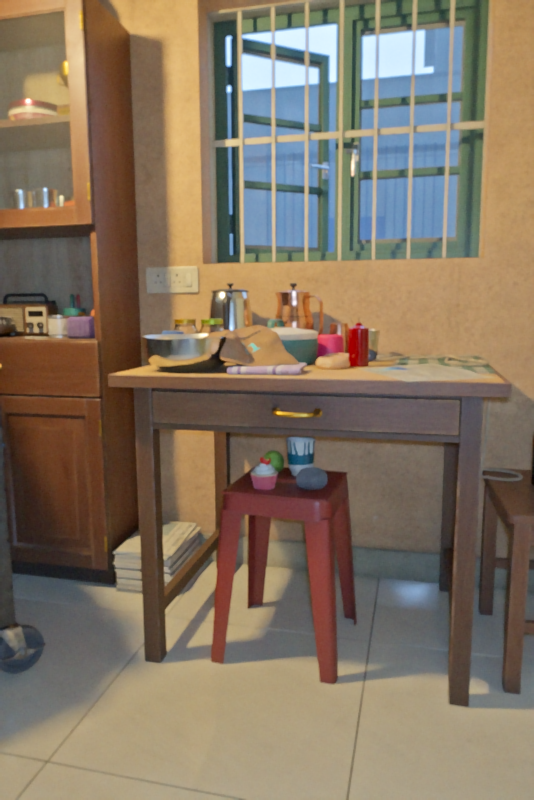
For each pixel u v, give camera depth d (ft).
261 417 4.578
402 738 4.202
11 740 4.204
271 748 4.115
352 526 6.737
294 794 3.724
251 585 6.030
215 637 5.088
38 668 5.048
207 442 7.004
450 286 6.124
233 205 7.193
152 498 4.891
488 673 4.941
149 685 4.813
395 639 5.458
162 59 6.482
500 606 6.046
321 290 6.438
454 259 6.077
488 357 6.136
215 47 6.847
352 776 3.864
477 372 4.604
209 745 4.147
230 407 4.625
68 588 6.494
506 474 5.539
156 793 3.737
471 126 6.178
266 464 5.042
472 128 6.181
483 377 4.331
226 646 5.363
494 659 5.137
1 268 7.243
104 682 4.854
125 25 6.523
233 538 4.965
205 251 6.777
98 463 6.221
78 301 6.860
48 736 4.242
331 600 4.772
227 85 6.912
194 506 7.163
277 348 5.021
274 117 6.599
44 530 6.502
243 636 5.525
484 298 6.064
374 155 6.411
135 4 6.465
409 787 3.772
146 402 4.779
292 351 5.173
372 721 4.378
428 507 6.504
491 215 5.937
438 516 6.492
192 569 5.900
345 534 5.656
